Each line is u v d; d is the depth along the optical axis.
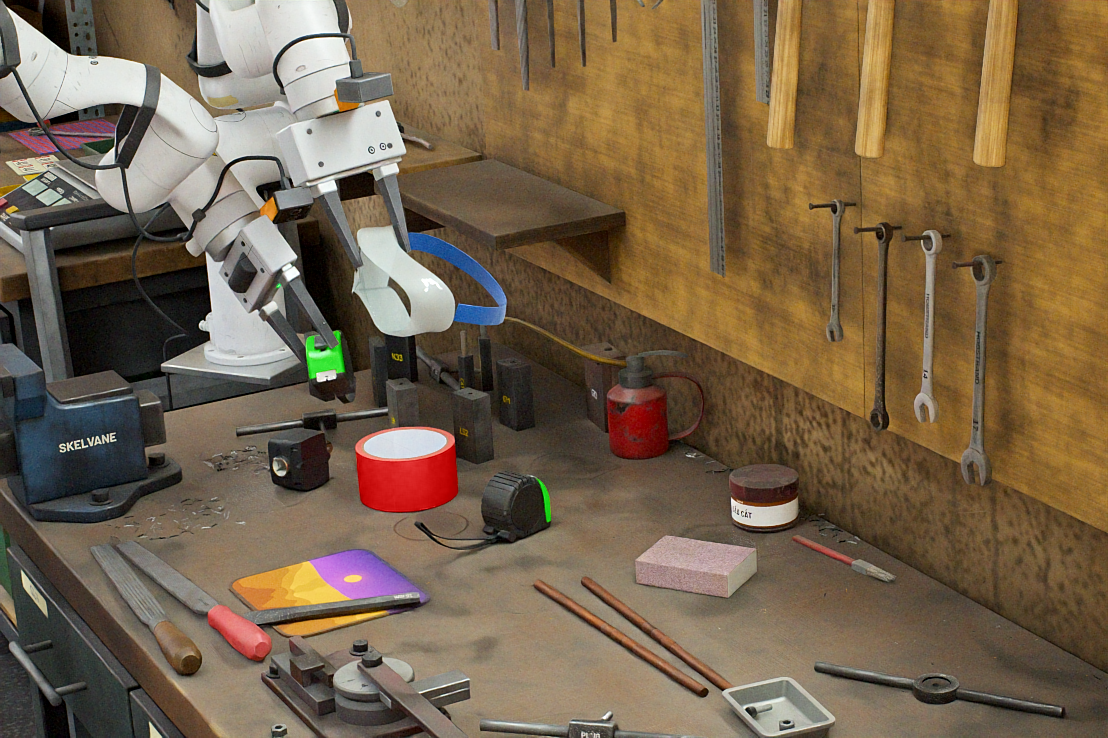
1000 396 2.134
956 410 2.199
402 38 3.257
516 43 2.868
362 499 2.584
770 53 2.364
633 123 2.646
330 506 2.585
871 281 2.283
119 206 2.504
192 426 2.863
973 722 2.019
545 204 2.753
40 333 3.399
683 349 2.716
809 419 2.500
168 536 2.528
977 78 2.072
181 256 3.535
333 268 3.668
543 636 2.234
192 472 2.711
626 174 2.684
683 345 2.714
